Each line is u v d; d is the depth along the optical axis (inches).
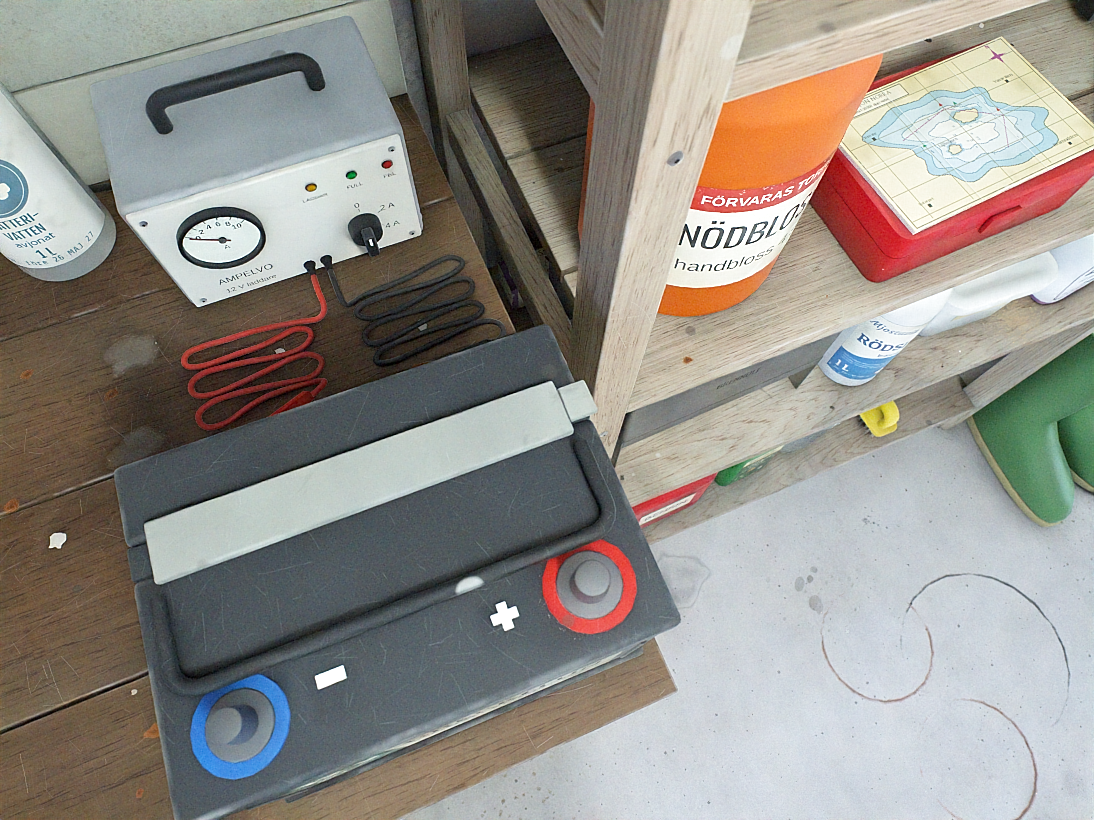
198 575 13.87
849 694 50.88
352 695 13.08
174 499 14.43
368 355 23.21
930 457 57.83
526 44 28.06
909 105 23.68
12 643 19.67
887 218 22.14
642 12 9.85
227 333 23.44
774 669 51.46
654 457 36.61
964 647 52.24
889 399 38.19
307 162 19.93
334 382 22.82
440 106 27.23
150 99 19.15
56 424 22.14
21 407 22.34
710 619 52.72
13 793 18.29
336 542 14.15
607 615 13.65
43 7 20.11
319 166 20.08
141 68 22.68
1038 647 52.32
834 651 51.99
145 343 23.25
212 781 12.52
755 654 51.83
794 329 23.36
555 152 26.02
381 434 15.03
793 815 47.93
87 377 22.76
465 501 14.51
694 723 50.02
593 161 13.65
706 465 36.48
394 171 21.36
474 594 13.81
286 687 13.12
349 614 13.63
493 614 13.67
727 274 21.02
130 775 18.49
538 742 18.92
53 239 22.32
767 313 23.57
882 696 50.87
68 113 23.02
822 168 18.36
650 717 50.12
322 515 14.10
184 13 21.73
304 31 21.63
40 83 21.88
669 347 23.04
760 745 49.54
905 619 52.93
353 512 14.21
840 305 23.73
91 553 20.64
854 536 55.27
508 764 18.71
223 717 12.19
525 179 25.53
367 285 24.21
